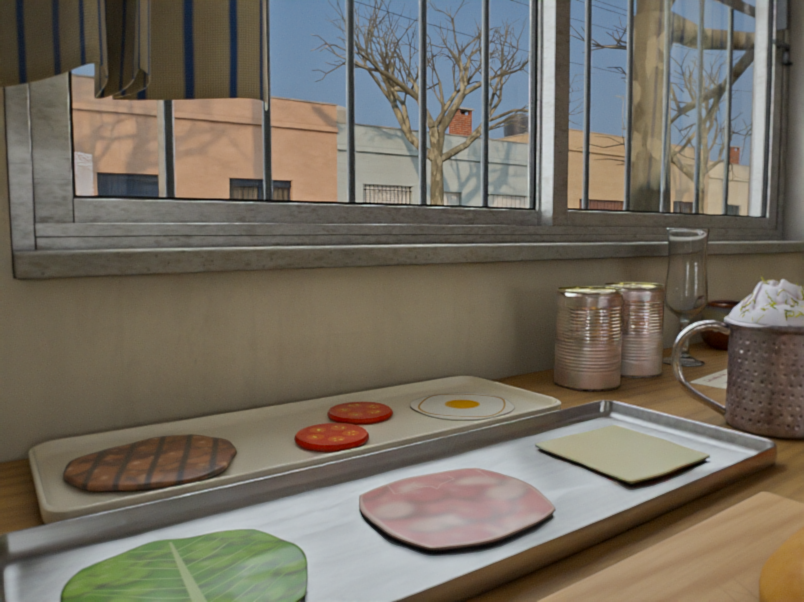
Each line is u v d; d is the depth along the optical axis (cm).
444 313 71.9
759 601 25.9
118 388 52.7
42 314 49.0
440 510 37.9
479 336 75.1
